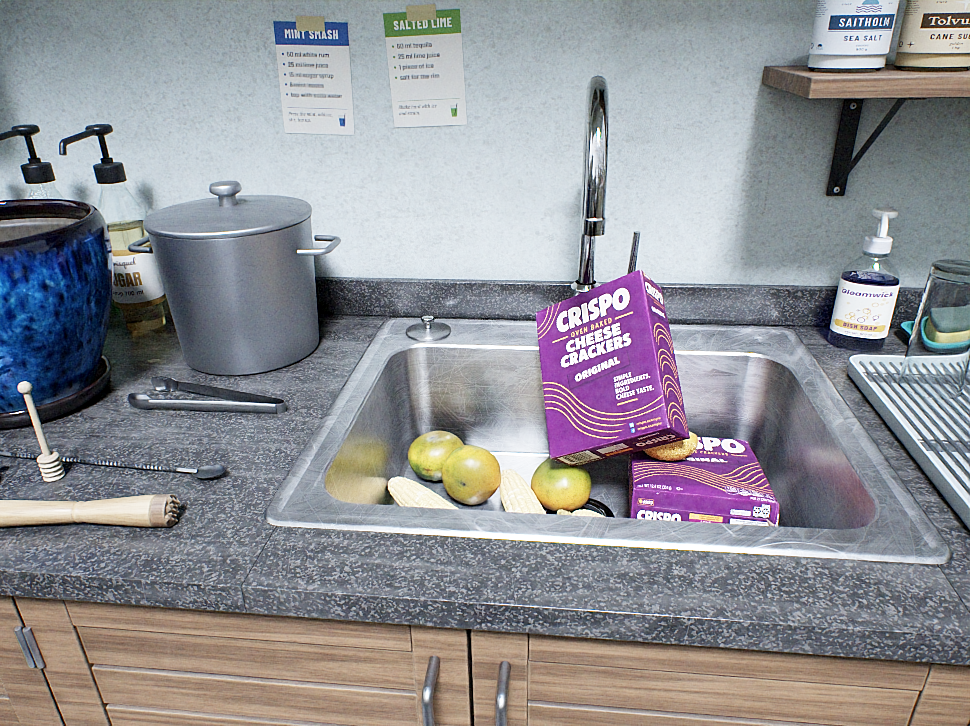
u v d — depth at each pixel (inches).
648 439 32.97
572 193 40.81
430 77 38.90
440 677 25.29
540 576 23.49
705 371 39.11
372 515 26.43
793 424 35.81
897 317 41.04
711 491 31.70
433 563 24.15
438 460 38.46
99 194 44.10
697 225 40.81
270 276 35.59
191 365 38.07
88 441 31.77
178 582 23.59
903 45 31.09
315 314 39.69
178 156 42.48
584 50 37.49
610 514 36.97
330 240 38.43
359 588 23.15
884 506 26.31
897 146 37.82
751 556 24.16
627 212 40.93
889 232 39.78
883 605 22.04
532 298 43.05
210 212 35.69
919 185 38.54
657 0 36.11
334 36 38.54
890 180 38.59
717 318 42.29
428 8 37.40
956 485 27.35
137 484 28.69
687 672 23.88
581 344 35.85
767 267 41.41
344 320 44.19
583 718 25.61
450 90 39.08
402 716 26.66
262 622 25.11
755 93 37.47
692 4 36.01
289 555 24.66
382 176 41.62
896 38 35.66
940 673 22.63
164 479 28.97
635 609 22.09
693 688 24.35
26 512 25.84
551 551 24.58
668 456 34.75
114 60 40.44
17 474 29.51
